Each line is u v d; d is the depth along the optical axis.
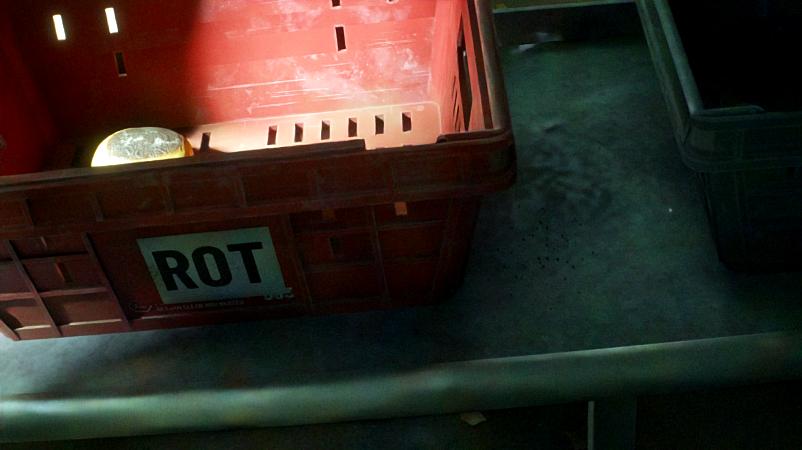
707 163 0.692
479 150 0.680
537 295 0.807
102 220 0.705
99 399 0.757
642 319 0.781
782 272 0.799
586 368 0.741
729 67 0.956
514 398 0.744
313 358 0.784
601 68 0.999
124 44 0.943
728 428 0.906
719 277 0.802
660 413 0.925
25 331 0.813
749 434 0.899
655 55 0.778
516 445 0.916
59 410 0.755
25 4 0.925
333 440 0.937
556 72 1.001
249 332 0.807
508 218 0.868
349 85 0.963
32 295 0.780
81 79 0.957
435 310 0.806
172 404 0.752
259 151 0.687
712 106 0.931
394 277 0.787
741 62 0.954
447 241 0.756
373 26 0.939
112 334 0.817
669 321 0.777
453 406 0.746
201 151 0.966
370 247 0.761
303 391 0.749
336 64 0.954
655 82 0.977
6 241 0.734
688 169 0.890
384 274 0.784
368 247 0.761
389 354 0.780
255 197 0.700
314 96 0.967
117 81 0.958
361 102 0.970
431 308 0.808
